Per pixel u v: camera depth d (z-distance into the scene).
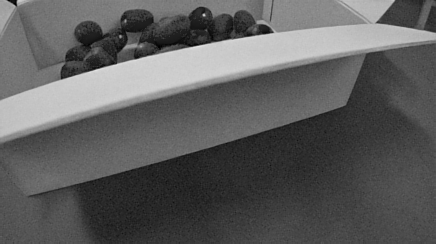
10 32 0.356
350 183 0.351
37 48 0.466
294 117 0.412
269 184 0.351
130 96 0.135
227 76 0.147
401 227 0.301
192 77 0.150
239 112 0.358
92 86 0.174
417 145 0.395
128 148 0.328
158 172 0.359
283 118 0.403
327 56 0.164
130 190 0.339
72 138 0.284
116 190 0.338
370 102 0.462
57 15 0.442
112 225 0.306
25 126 0.121
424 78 0.530
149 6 0.510
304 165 0.371
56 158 0.293
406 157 0.379
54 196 0.324
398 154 0.383
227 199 0.336
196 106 0.322
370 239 0.294
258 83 0.333
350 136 0.407
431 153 0.384
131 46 0.550
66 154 0.296
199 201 0.334
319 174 0.361
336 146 0.394
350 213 0.321
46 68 0.499
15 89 0.357
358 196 0.337
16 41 0.382
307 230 0.308
